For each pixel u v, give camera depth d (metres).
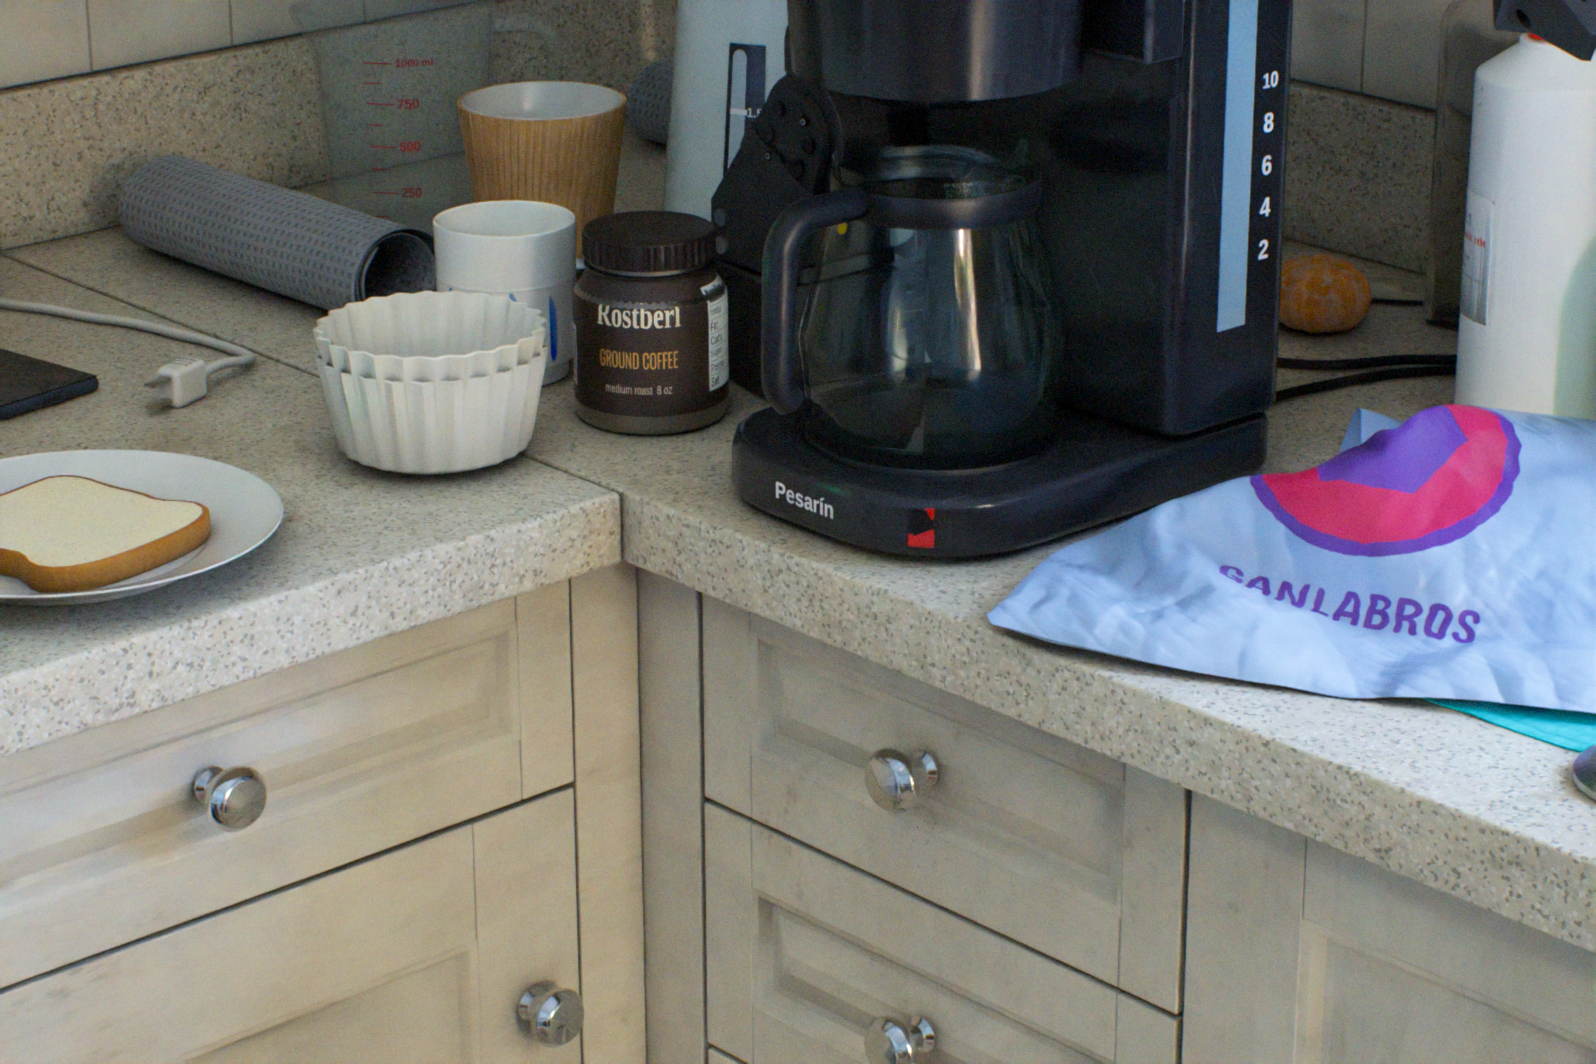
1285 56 1.827
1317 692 1.633
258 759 1.843
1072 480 1.805
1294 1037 1.701
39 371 2.055
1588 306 1.918
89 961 1.804
